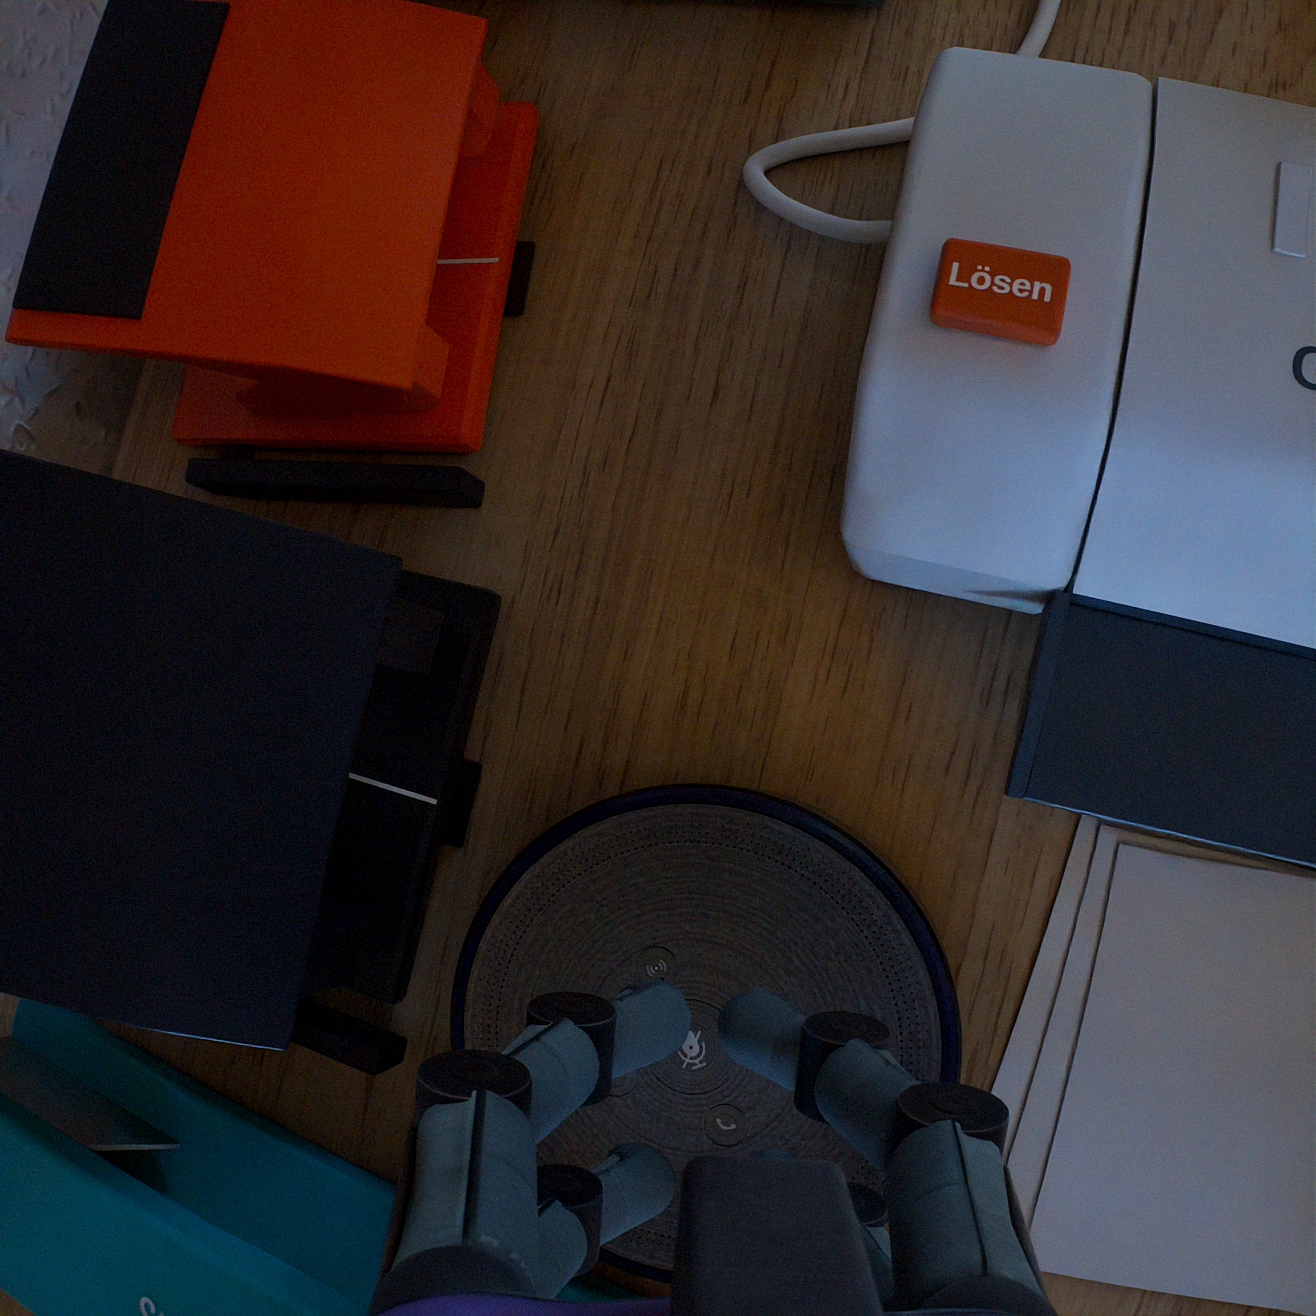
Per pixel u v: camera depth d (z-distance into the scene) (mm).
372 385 246
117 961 204
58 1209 232
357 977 276
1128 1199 233
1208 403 192
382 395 253
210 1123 285
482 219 294
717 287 289
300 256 240
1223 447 191
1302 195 190
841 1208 80
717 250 290
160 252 236
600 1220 187
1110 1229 233
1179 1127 232
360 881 279
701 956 241
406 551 302
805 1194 82
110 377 348
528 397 299
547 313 301
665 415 288
